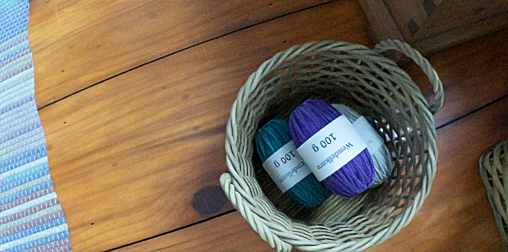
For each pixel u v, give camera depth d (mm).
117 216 567
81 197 573
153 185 578
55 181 580
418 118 469
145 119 602
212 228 562
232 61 623
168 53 628
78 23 647
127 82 617
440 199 565
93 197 574
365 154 455
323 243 437
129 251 553
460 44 629
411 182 465
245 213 378
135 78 619
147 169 584
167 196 574
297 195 510
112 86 616
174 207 570
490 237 547
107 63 626
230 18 641
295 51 466
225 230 561
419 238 552
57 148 593
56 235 555
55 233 555
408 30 498
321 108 465
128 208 570
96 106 609
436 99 427
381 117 598
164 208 570
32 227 555
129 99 611
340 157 439
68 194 575
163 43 632
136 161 587
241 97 454
